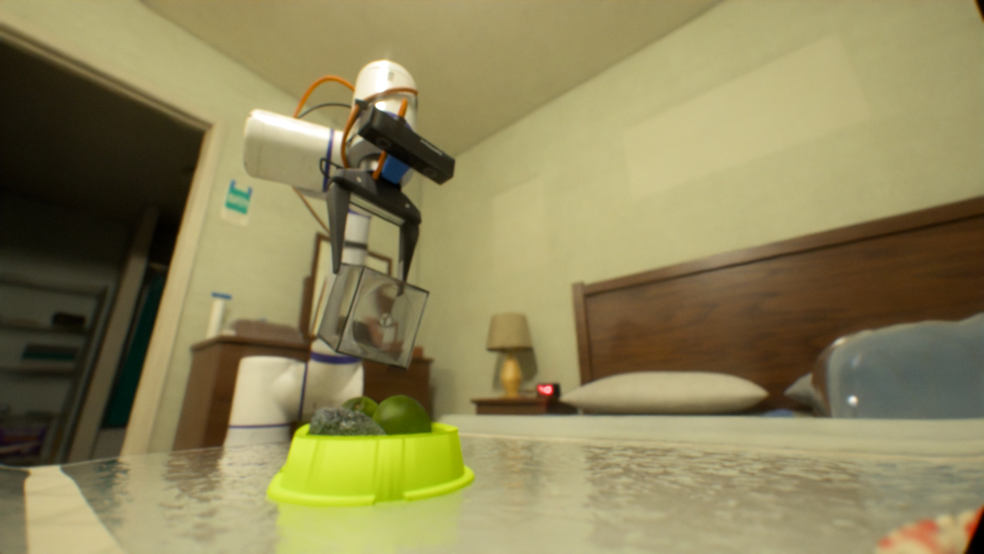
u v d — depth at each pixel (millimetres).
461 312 2734
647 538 175
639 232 1998
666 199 1942
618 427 748
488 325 2539
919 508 213
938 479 280
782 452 423
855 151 1491
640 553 159
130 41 1863
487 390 2420
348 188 433
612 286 1938
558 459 412
